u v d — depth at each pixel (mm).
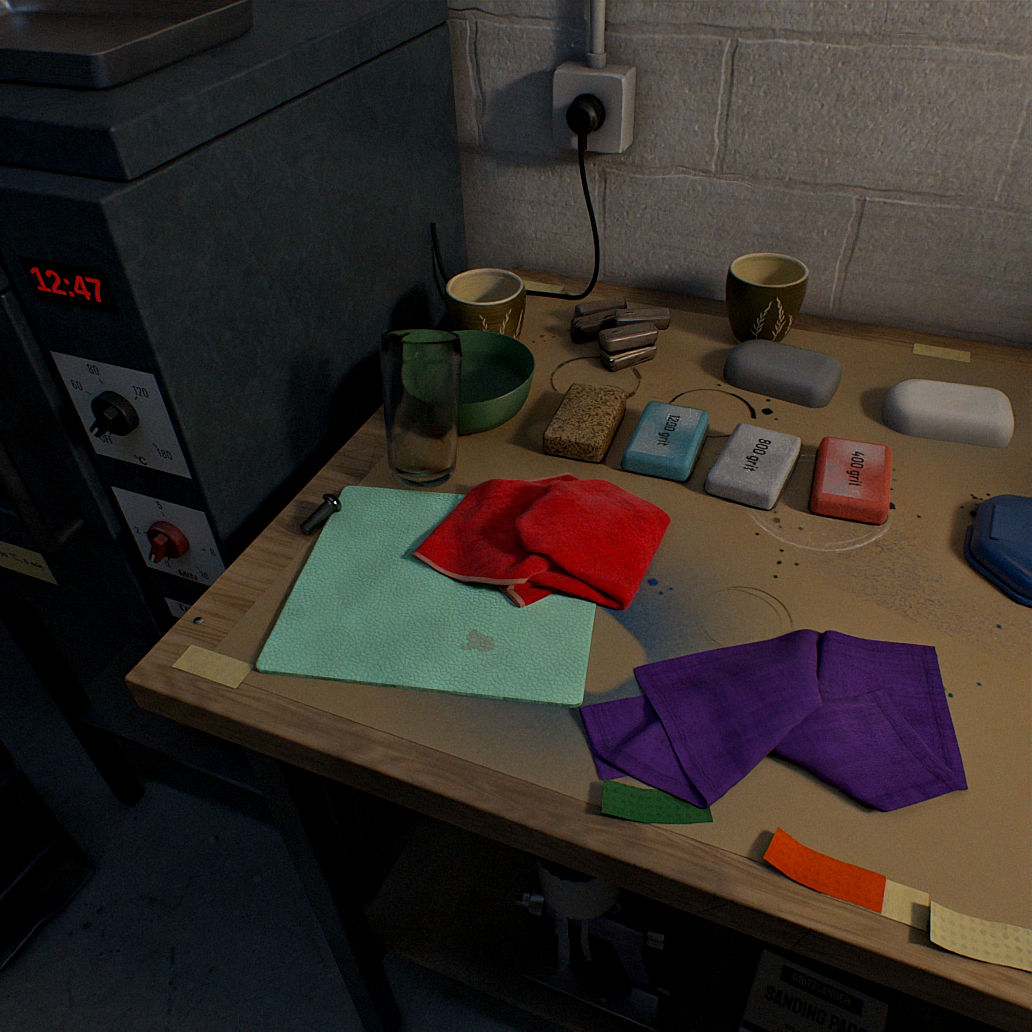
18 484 800
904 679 649
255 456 845
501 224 1160
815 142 951
